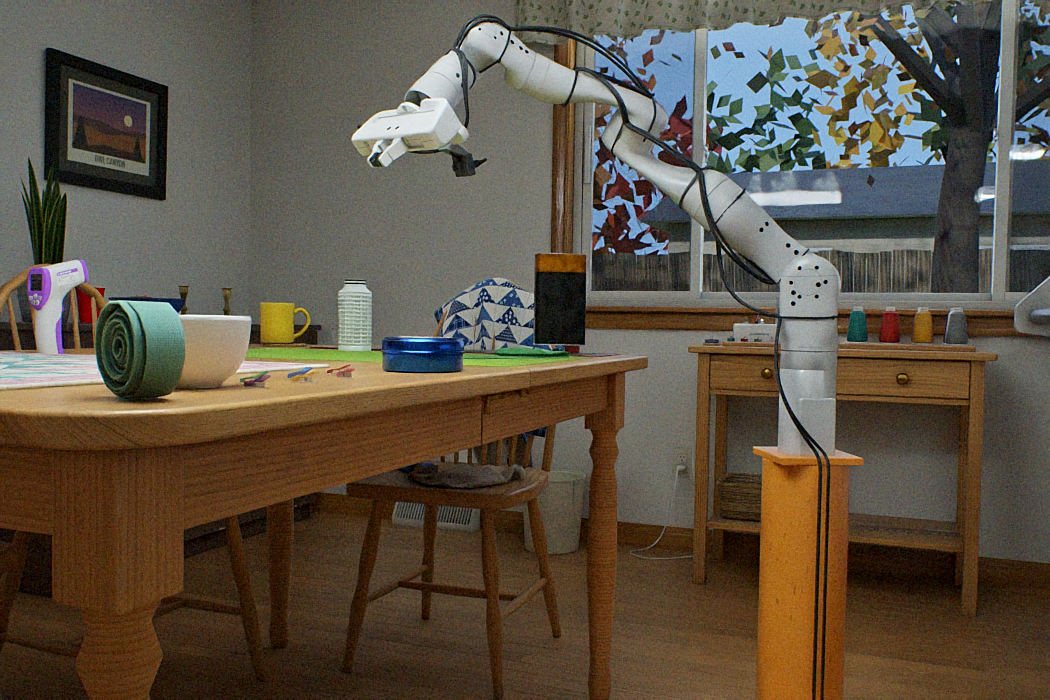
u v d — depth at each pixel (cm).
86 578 71.1
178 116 361.6
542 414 159.4
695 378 334.5
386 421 110.2
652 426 340.9
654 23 325.9
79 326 266.0
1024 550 297.4
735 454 330.2
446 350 119.3
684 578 300.6
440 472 215.0
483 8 360.2
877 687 212.4
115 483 69.7
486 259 363.2
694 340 334.2
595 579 197.9
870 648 238.1
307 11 389.6
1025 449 296.4
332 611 260.9
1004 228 302.1
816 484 149.4
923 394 268.3
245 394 81.7
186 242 367.7
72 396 76.9
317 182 390.5
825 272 149.9
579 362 157.3
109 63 329.3
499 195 360.3
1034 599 283.8
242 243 399.2
